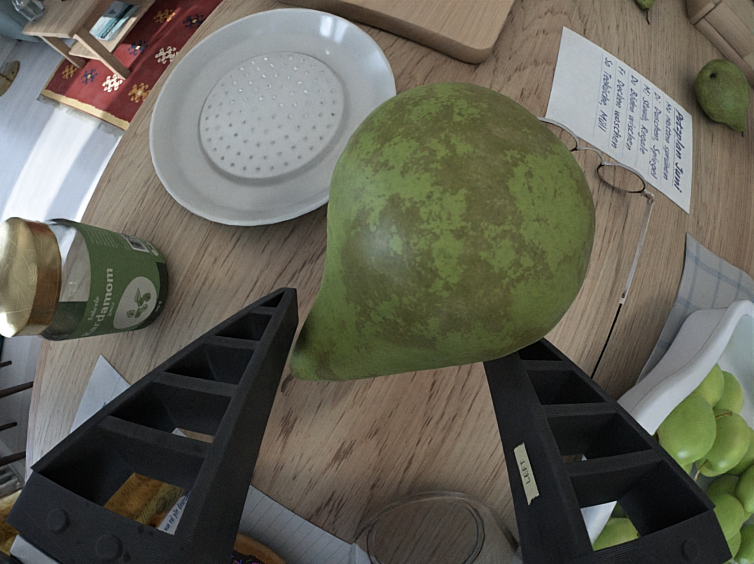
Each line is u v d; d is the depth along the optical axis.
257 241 0.185
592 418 0.061
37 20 0.668
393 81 0.162
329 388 0.184
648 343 0.187
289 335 0.094
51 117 1.085
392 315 0.060
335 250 0.066
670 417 0.129
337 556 0.180
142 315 0.157
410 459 0.184
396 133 0.051
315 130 0.173
